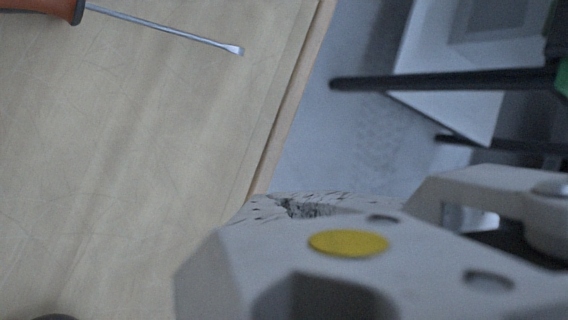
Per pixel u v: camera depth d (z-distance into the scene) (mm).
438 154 1679
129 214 202
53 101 180
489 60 1286
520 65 1251
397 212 63
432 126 1642
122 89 194
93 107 189
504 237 63
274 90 235
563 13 775
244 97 226
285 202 113
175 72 206
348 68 1400
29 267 183
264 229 56
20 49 172
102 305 201
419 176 1638
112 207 198
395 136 1546
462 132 1378
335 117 1396
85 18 183
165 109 205
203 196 221
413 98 1243
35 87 176
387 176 1549
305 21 240
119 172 198
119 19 190
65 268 191
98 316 200
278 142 241
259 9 224
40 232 184
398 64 1197
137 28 194
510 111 1897
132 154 200
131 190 202
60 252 189
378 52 1458
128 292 207
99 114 190
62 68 181
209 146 219
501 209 61
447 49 1294
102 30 187
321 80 1351
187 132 212
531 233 58
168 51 203
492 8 1188
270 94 234
